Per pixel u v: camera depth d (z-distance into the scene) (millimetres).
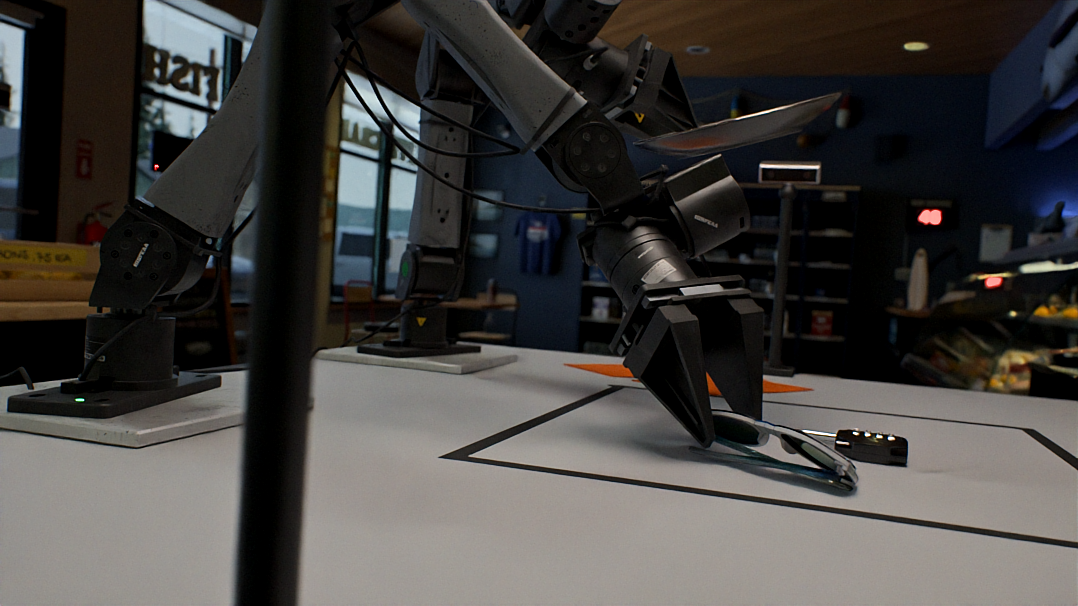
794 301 8185
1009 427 959
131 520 428
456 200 1186
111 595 335
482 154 782
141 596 336
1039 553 478
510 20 1021
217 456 573
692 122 957
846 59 7390
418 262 1170
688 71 8221
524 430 739
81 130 4576
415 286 1179
